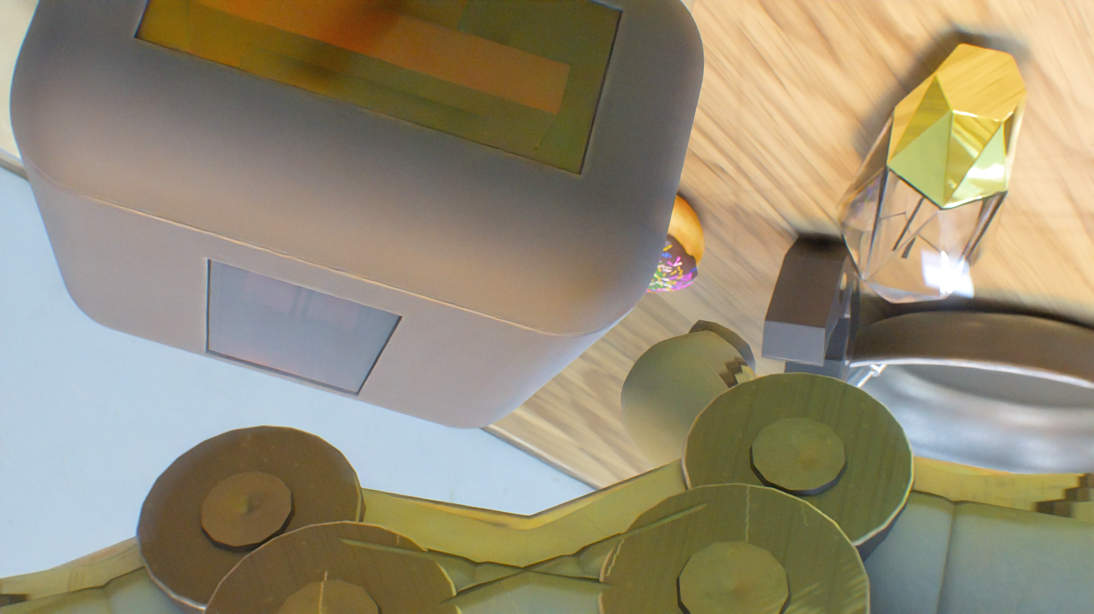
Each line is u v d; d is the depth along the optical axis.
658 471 0.109
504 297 0.169
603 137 0.167
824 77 0.509
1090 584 0.098
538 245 0.165
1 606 0.103
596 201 0.165
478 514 0.112
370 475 0.727
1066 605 0.098
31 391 0.568
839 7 0.463
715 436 0.107
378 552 0.101
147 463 0.615
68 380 0.582
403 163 0.162
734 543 0.099
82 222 0.176
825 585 0.097
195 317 0.209
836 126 0.542
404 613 0.098
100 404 0.595
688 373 0.160
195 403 0.636
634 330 0.847
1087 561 0.098
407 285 0.170
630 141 0.168
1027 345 0.643
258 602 0.099
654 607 0.097
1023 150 0.523
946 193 0.469
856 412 0.107
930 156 0.463
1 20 0.517
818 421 0.107
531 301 0.169
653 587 0.098
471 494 0.792
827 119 0.539
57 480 0.579
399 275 0.168
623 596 0.097
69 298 0.582
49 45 0.159
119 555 0.108
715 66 0.521
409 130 0.163
